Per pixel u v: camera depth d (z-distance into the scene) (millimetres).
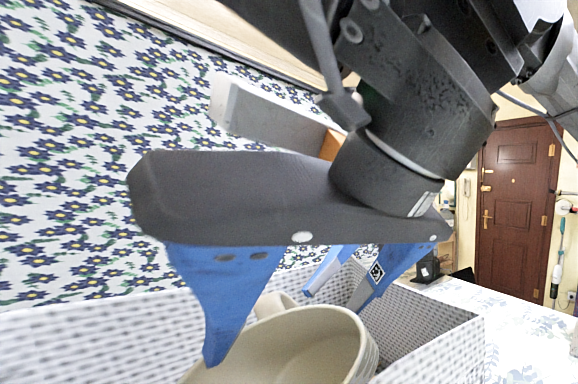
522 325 478
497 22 88
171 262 63
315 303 298
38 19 323
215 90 85
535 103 1673
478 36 90
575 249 1696
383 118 75
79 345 162
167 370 198
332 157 109
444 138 85
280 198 68
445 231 152
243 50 1733
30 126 329
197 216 56
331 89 61
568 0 1113
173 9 1421
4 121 314
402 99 73
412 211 107
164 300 187
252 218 63
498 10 85
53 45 334
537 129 1701
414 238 130
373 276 163
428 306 234
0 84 309
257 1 51
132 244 416
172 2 1368
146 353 187
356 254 812
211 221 57
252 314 240
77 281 376
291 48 61
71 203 362
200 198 58
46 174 343
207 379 113
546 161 1705
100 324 167
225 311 86
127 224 408
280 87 564
